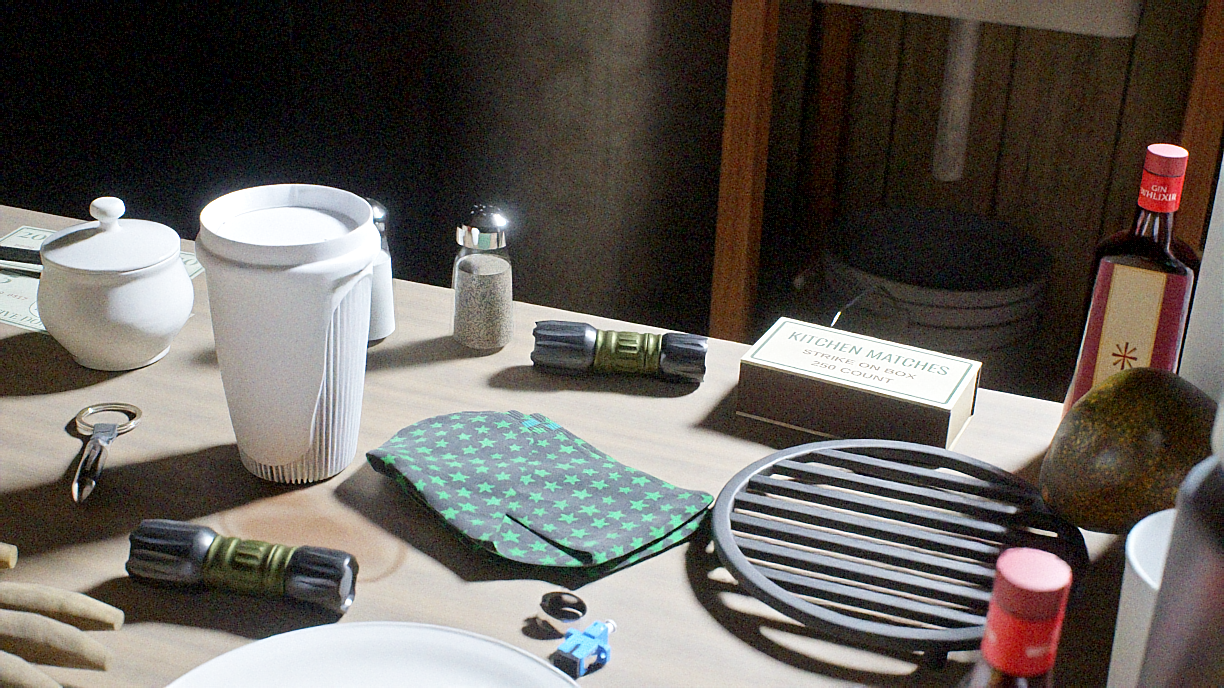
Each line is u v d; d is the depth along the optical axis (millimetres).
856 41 2427
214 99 2845
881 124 2487
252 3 2741
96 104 2166
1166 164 803
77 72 2115
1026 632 456
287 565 718
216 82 2829
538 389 936
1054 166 2420
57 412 889
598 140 2067
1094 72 2345
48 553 763
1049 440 903
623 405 922
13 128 2016
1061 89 2371
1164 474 726
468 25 2070
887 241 2343
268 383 791
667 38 2027
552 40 2018
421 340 989
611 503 808
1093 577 779
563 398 927
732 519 782
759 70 1891
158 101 2300
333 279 775
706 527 807
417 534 792
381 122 2746
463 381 941
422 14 2639
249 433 813
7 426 872
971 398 911
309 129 2801
